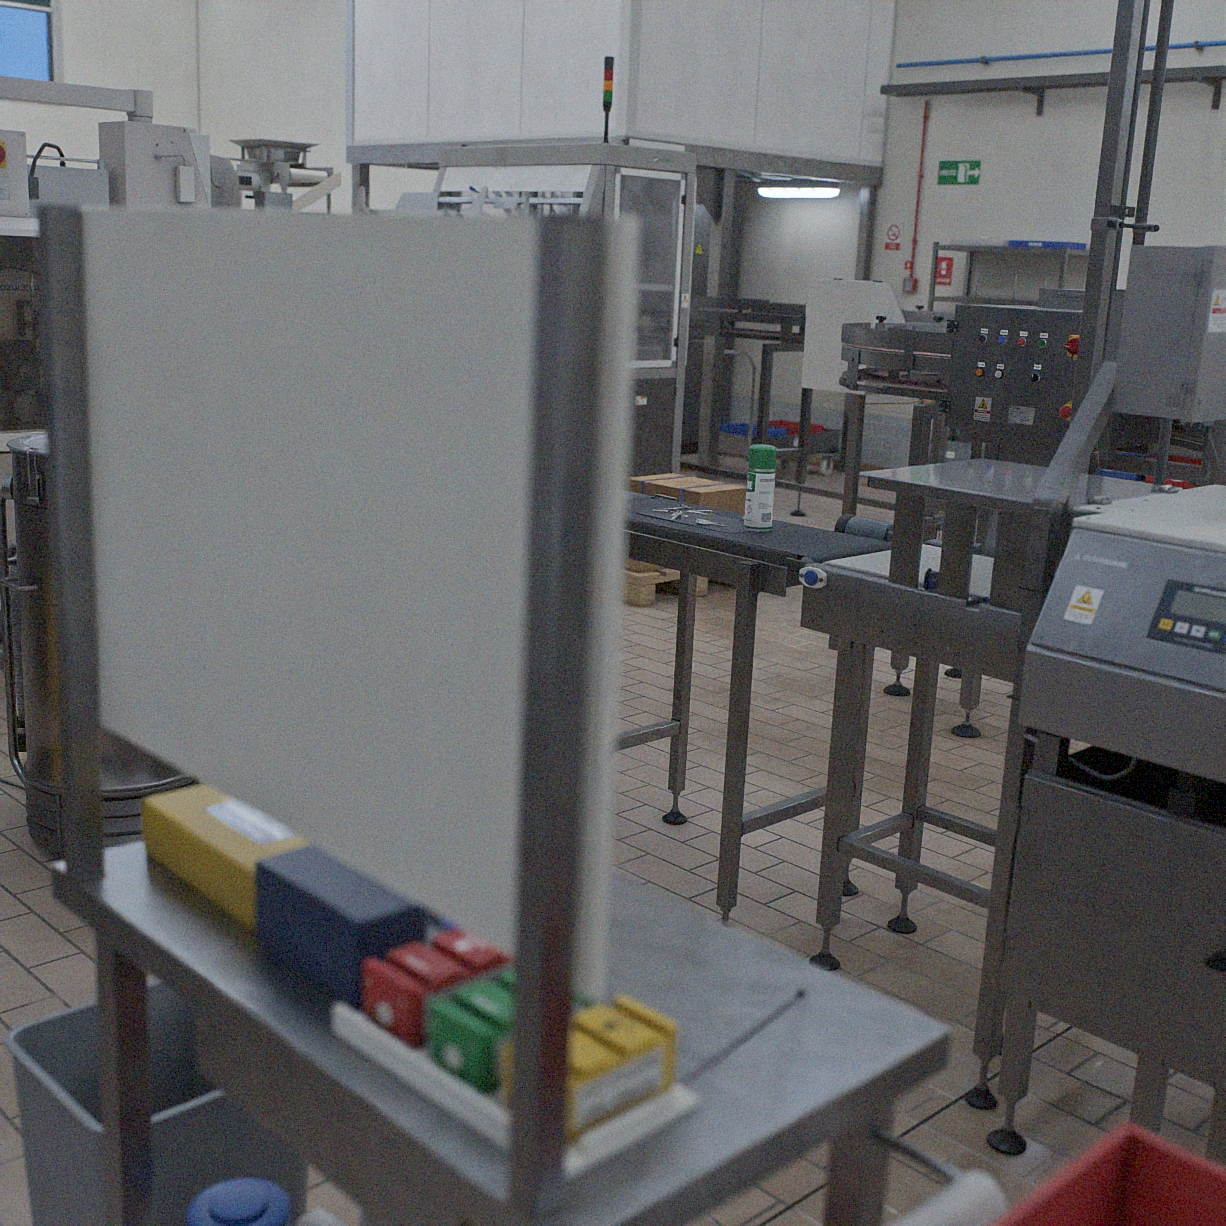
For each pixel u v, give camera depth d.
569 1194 1.026
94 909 1.458
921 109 10.443
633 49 8.844
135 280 1.294
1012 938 2.542
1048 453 4.645
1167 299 2.495
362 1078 1.158
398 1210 1.231
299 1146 1.341
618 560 0.904
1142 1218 1.154
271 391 1.156
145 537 1.343
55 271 1.345
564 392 0.867
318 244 1.083
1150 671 2.289
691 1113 1.130
